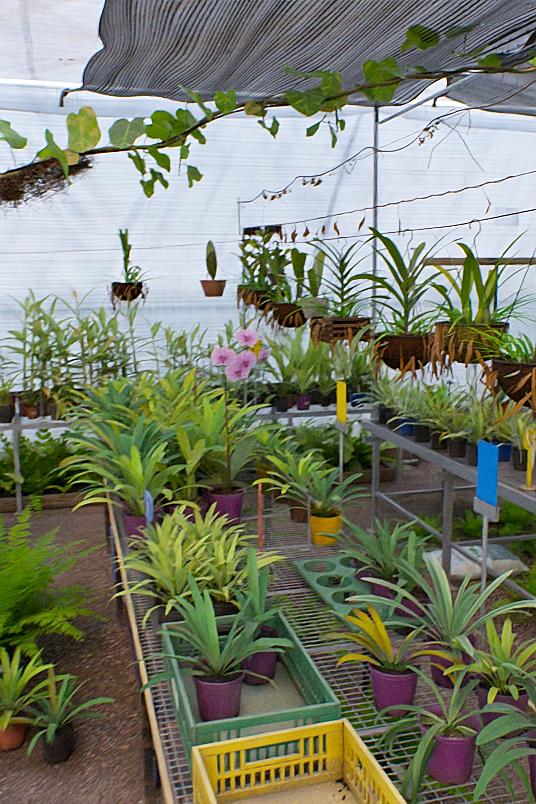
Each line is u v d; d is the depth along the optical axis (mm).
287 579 2720
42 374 6442
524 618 4066
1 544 3741
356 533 2538
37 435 6524
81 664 3712
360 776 1520
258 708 1880
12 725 3008
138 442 3341
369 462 7313
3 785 2833
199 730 1583
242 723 1606
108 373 6499
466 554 4290
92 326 6479
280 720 1628
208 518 2708
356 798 1544
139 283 4672
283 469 3356
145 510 2780
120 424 3944
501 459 4332
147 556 2626
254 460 3832
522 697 1727
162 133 4151
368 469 7054
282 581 2703
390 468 6984
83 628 4102
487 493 2074
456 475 4461
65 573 4869
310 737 1577
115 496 3779
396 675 1852
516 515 5586
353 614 2305
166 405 4241
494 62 4475
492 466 2042
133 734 3142
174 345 6795
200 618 1861
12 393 6515
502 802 2710
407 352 2442
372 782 1466
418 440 4873
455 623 1940
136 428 3470
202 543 2487
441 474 4439
